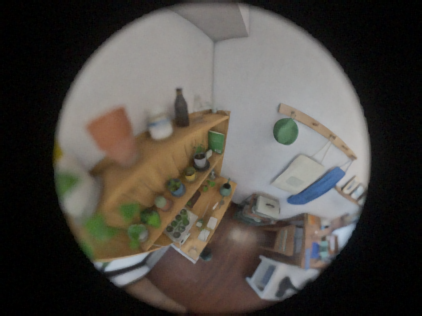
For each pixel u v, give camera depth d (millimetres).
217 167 854
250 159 640
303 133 283
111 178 91
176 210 323
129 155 116
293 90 194
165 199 301
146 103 175
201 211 653
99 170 88
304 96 172
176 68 178
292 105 247
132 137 119
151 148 174
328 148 169
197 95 356
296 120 277
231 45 170
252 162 646
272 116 357
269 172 599
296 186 441
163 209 286
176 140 201
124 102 112
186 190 412
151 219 112
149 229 223
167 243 323
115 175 99
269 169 583
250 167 690
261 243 754
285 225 880
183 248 380
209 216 619
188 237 461
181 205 346
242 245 791
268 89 274
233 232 984
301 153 347
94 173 73
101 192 61
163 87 192
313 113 183
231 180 972
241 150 637
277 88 242
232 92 392
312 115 193
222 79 358
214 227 543
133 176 109
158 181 327
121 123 79
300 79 131
